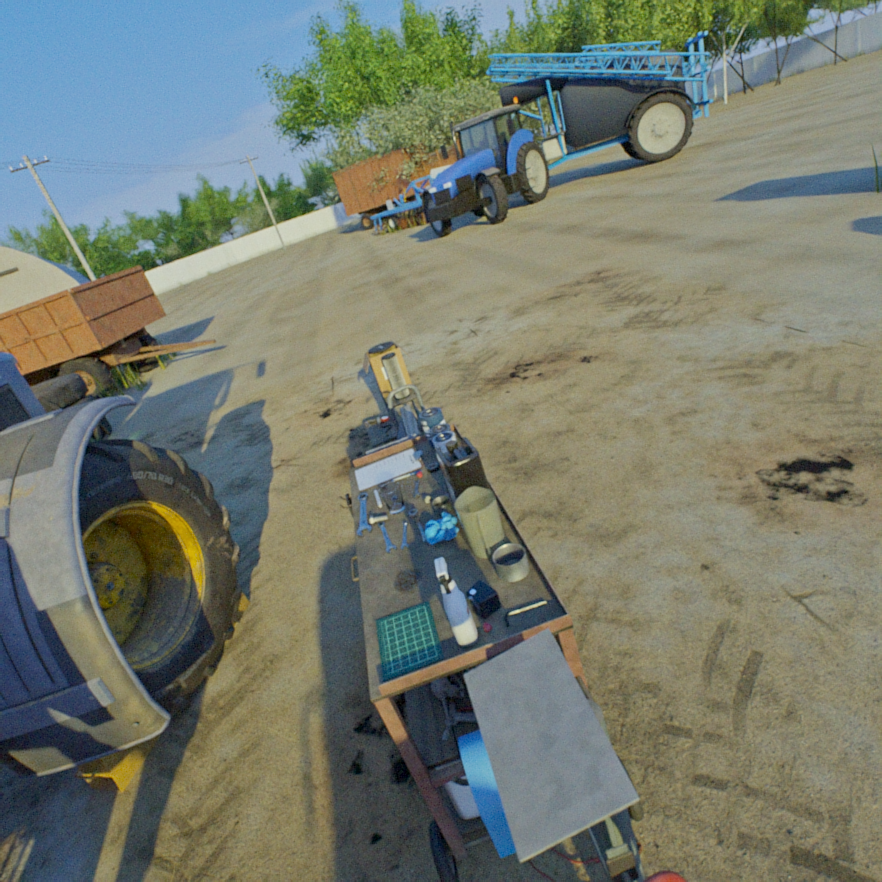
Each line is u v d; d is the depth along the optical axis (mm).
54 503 2065
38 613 1972
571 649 1481
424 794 1612
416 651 1523
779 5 35632
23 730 2045
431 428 2474
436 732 1717
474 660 1433
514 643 1433
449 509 2081
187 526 2993
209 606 3009
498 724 915
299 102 42109
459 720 1713
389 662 1518
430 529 1919
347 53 35638
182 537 3011
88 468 2473
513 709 924
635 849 1027
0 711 2025
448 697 1817
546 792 790
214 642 2967
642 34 32708
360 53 35239
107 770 2465
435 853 1698
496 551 1702
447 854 1752
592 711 852
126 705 2073
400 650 1545
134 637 2901
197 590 3005
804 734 1841
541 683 937
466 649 1478
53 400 7706
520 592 1603
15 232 49385
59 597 1976
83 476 2432
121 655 2060
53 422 2392
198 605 2982
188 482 3002
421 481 2370
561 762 813
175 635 2854
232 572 3211
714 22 35038
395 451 2708
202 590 3021
